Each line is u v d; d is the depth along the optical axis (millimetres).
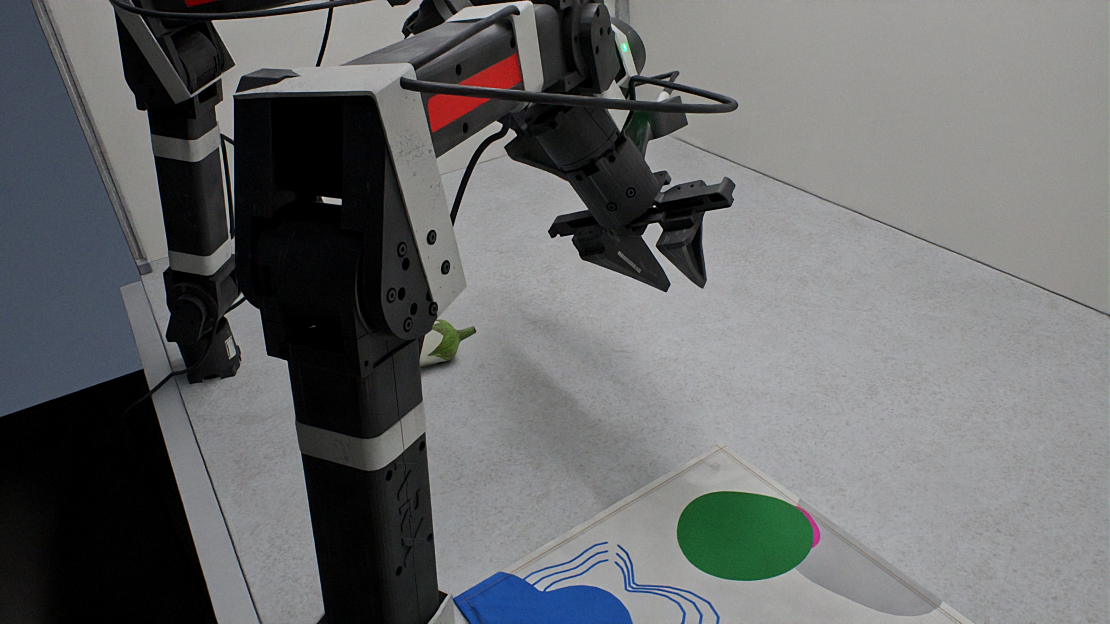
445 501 764
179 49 761
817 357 900
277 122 395
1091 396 805
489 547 712
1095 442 752
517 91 351
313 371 395
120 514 1983
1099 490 703
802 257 1089
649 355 932
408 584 445
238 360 987
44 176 2185
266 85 366
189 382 966
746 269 1076
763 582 651
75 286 2339
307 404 405
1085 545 656
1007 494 709
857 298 993
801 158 1244
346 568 437
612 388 887
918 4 991
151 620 1704
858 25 1075
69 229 2269
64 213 2246
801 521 701
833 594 636
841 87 1134
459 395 901
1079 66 856
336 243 364
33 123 2122
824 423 808
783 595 639
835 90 1144
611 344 958
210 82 787
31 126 2123
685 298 1029
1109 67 831
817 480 744
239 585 705
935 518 694
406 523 432
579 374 914
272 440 864
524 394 892
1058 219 930
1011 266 1001
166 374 996
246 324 1074
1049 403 802
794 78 1203
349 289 359
